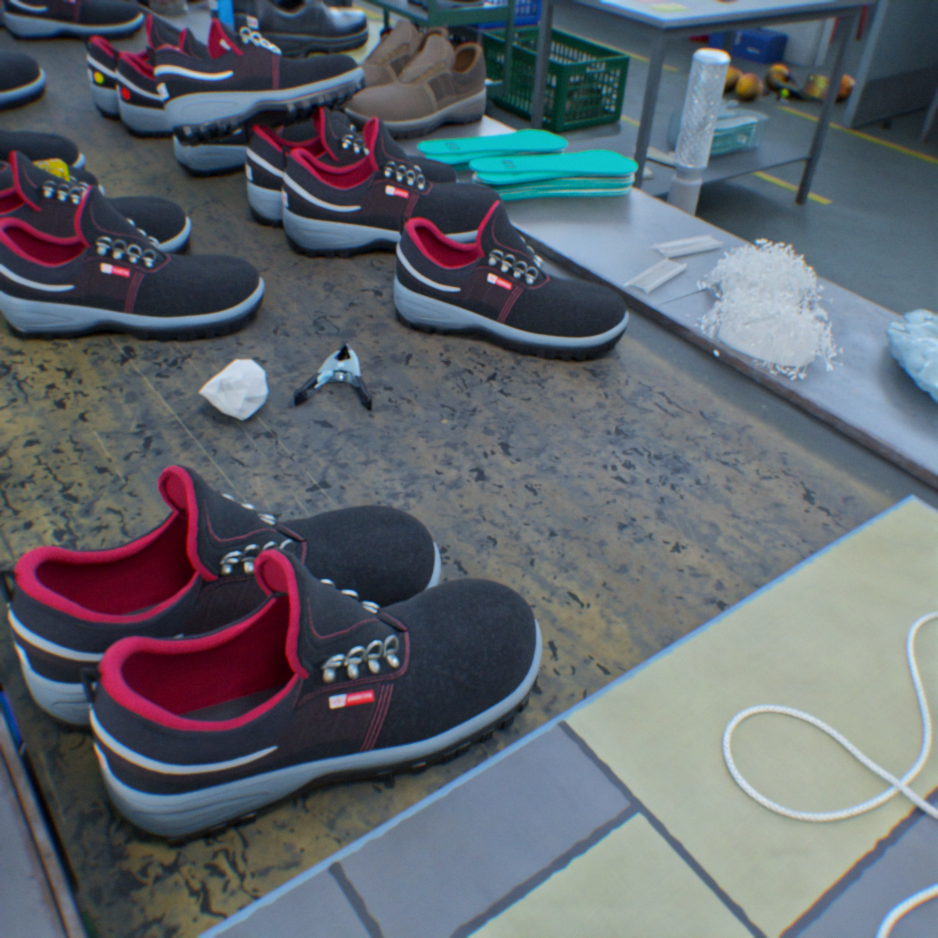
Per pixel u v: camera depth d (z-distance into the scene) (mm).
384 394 947
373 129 1171
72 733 601
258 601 605
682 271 1232
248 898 521
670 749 619
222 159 1386
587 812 577
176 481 591
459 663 581
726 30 2766
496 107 4299
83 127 1543
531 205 1388
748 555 782
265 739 516
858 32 5983
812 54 5277
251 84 1172
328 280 1147
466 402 945
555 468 864
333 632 524
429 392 956
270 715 511
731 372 1026
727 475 871
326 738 539
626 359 1035
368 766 568
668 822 575
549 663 673
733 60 5336
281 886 527
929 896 542
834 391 1007
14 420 872
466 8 3542
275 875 533
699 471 874
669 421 940
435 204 1188
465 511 806
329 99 1207
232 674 586
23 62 1603
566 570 753
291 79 1192
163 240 1126
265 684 602
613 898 533
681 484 856
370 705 542
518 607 625
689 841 565
